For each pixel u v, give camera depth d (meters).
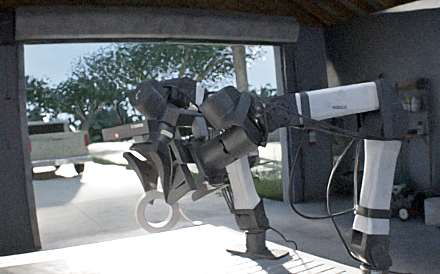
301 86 6.650
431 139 5.260
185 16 5.285
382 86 0.799
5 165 4.603
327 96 0.795
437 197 4.832
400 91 5.653
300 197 6.632
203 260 1.234
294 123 0.768
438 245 3.661
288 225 5.168
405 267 3.252
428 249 3.600
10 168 4.631
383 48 5.833
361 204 0.855
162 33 5.221
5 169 4.602
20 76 4.596
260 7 6.295
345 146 6.652
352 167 6.607
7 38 4.332
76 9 4.661
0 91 4.573
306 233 4.716
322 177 6.853
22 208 4.691
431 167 5.222
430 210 4.356
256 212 1.208
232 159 0.779
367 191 0.841
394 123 0.811
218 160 0.781
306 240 4.435
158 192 0.875
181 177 0.799
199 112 0.848
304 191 6.577
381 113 0.812
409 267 3.236
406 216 4.651
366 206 0.837
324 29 6.826
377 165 0.827
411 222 4.623
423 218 4.720
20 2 4.656
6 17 4.317
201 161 0.791
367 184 0.844
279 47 6.448
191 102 0.915
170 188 0.814
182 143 0.800
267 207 6.389
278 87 6.565
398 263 3.373
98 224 5.949
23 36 4.430
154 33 5.172
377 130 0.825
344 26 6.458
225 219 5.799
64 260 1.279
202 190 0.873
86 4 5.056
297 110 0.769
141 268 1.185
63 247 4.723
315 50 6.803
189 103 0.934
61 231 5.553
